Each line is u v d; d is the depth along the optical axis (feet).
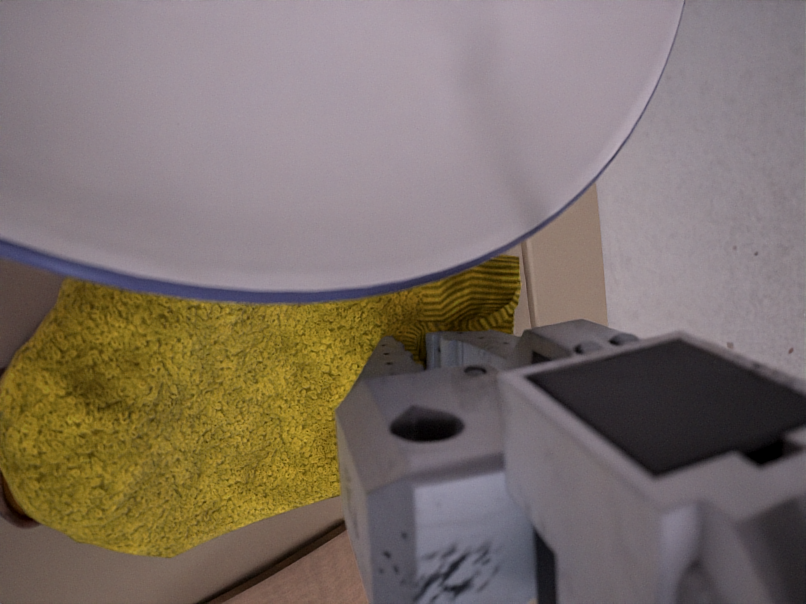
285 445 0.603
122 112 0.382
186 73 0.437
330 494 0.633
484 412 0.329
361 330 0.598
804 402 0.198
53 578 0.513
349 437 0.344
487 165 0.464
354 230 0.375
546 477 0.230
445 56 0.546
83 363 0.405
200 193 0.368
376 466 0.298
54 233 0.223
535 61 0.539
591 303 1.010
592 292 1.008
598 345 0.382
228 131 0.430
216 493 0.556
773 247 0.792
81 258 0.225
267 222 0.362
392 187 0.443
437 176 0.458
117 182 0.331
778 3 0.683
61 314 0.406
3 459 0.386
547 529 0.238
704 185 0.844
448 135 0.499
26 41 0.352
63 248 0.221
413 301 0.603
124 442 0.430
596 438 0.199
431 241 0.369
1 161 0.271
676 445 0.186
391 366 0.486
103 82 0.384
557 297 0.946
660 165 0.888
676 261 0.918
